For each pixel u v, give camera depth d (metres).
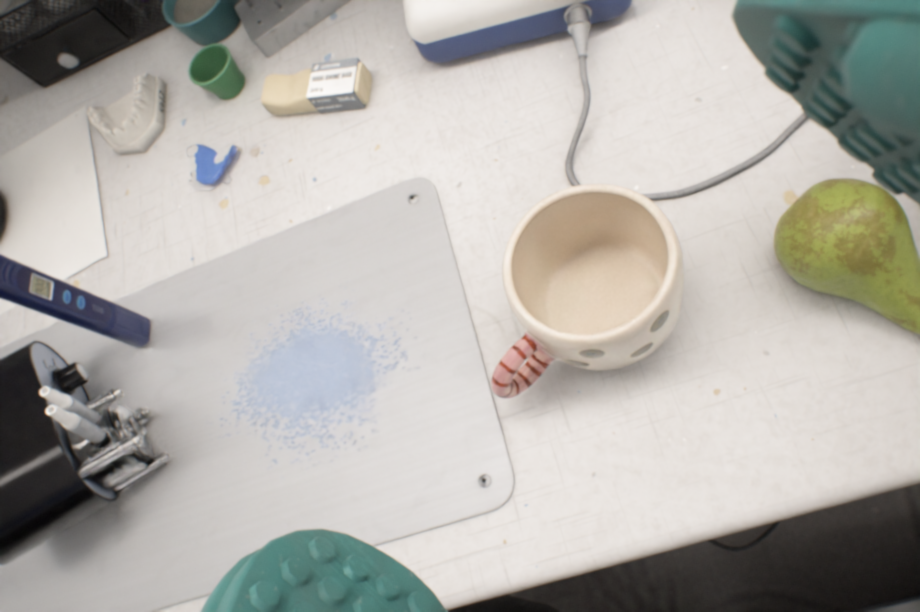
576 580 1.166
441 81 0.527
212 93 0.601
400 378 0.454
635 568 1.144
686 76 0.463
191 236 0.555
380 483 0.435
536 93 0.496
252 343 0.500
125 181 0.600
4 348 0.577
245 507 0.459
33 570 0.496
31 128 0.664
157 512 0.479
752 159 0.425
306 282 0.503
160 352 0.524
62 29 0.623
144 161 0.600
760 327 0.397
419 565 0.414
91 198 0.603
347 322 0.481
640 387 0.407
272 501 0.455
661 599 1.117
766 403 0.383
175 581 0.458
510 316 0.447
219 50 0.579
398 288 0.477
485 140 0.497
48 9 0.604
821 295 0.392
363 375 0.464
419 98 0.528
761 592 1.077
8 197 0.641
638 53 0.480
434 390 0.444
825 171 0.414
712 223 0.425
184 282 0.539
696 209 0.431
